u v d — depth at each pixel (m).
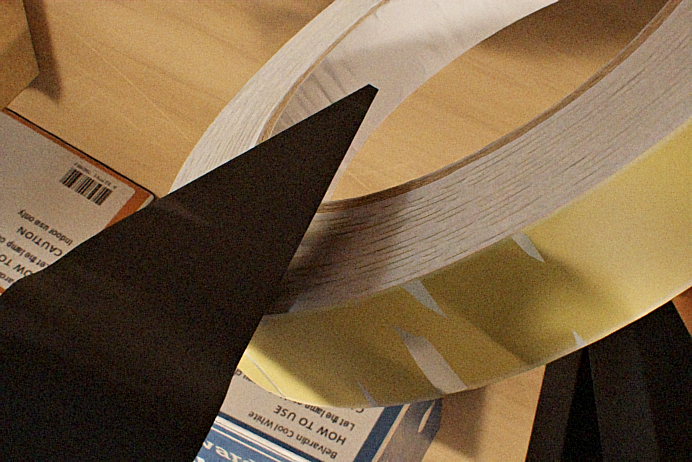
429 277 0.120
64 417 0.079
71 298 0.090
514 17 0.205
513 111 0.261
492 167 0.129
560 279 0.118
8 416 0.079
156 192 0.374
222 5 0.286
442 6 0.204
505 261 0.117
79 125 0.367
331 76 0.199
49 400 0.080
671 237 0.117
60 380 0.080
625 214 0.115
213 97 0.318
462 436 0.391
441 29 0.206
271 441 0.322
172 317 0.097
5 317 0.081
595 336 0.122
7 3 0.324
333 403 0.142
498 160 0.129
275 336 0.137
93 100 0.352
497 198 0.123
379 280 0.124
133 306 0.096
